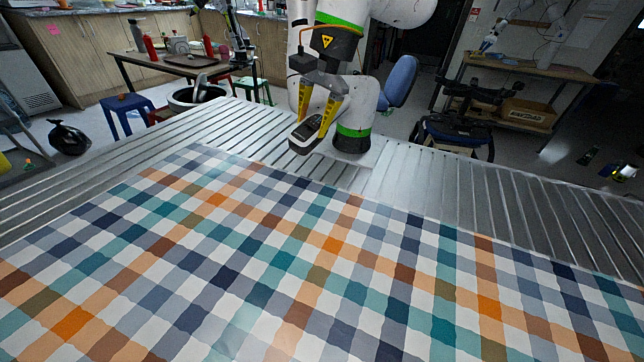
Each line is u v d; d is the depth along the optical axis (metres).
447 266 0.575
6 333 0.412
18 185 0.673
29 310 0.441
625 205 0.806
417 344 0.444
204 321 0.447
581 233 0.693
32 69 2.430
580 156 2.783
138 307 0.457
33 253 0.524
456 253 0.606
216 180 0.748
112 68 2.847
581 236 0.685
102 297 0.466
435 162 0.921
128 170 0.755
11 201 0.628
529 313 0.504
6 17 2.273
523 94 2.976
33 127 2.399
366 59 3.450
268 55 3.474
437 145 1.840
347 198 0.730
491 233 0.683
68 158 2.076
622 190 2.326
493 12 2.666
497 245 0.635
